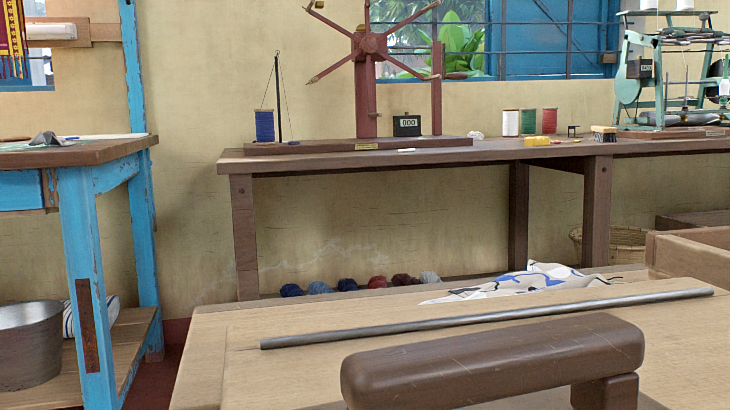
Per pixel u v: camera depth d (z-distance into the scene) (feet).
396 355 0.595
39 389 4.539
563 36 8.306
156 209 6.772
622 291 1.283
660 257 1.669
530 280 1.615
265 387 0.887
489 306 1.213
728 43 6.511
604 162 5.648
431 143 5.786
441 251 7.633
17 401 4.357
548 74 8.280
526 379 0.604
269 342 1.025
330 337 1.048
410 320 1.148
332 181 7.167
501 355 0.598
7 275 6.542
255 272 5.084
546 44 8.270
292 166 4.940
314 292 6.457
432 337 1.060
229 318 1.518
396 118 6.342
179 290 6.982
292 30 6.773
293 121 6.946
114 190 6.639
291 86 6.874
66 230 3.958
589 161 5.729
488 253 7.785
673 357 0.947
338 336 1.052
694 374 0.886
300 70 6.866
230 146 6.836
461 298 1.570
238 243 5.011
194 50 6.579
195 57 6.593
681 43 6.095
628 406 0.664
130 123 6.408
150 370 6.356
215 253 7.002
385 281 6.764
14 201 3.889
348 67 6.982
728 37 6.470
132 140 5.111
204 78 6.650
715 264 1.472
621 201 8.095
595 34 8.407
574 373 0.623
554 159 6.471
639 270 1.833
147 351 6.529
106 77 6.428
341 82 6.993
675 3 7.776
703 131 6.060
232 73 6.707
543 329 0.651
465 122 7.414
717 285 1.470
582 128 7.782
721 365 0.913
